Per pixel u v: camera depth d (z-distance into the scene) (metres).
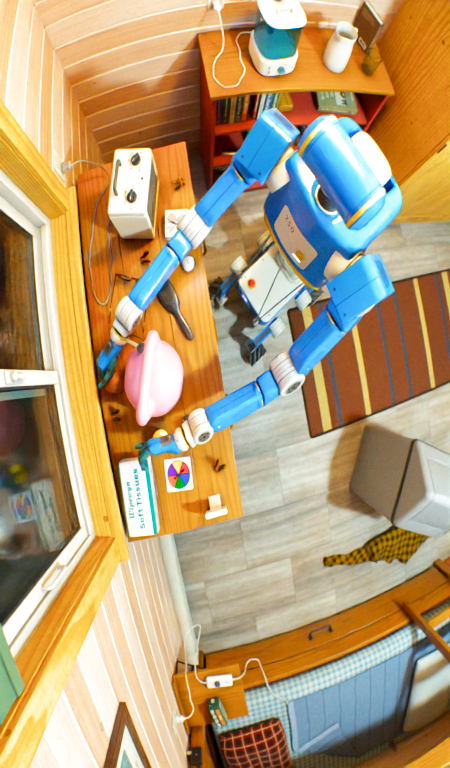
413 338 2.213
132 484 1.207
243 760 1.591
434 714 1.663
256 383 1.126
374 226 0.867
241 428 2.163
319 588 2.219
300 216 0.918
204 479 1.293
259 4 0.918
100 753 0.621
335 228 0.856
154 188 1.164
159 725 1.116
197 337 1.280
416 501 1.436
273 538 2.191
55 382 1.060
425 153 1.237
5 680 0.406
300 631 2.143
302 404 2.181
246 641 2.200
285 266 1.748
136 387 1.090
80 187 1.239
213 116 1.306
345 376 2.189
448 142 1.072
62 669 0.582
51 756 0.441
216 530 2.169
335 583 2.225
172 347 1.182
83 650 0.729
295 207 0.920
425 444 1.555
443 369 2.233
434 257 2.217
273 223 1.083
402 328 2.206
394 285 2.196
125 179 1.021
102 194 1.241
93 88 1.300
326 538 2.212
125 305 1.044
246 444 2.166
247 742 1.602
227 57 1.170
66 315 1.135
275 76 1.182
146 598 1.425
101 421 1.155
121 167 1.019
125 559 1.166
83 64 1.137
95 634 0.826
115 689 0.841
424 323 2.216
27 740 0.382
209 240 2.125
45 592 0.740
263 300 1.810
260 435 2.170
